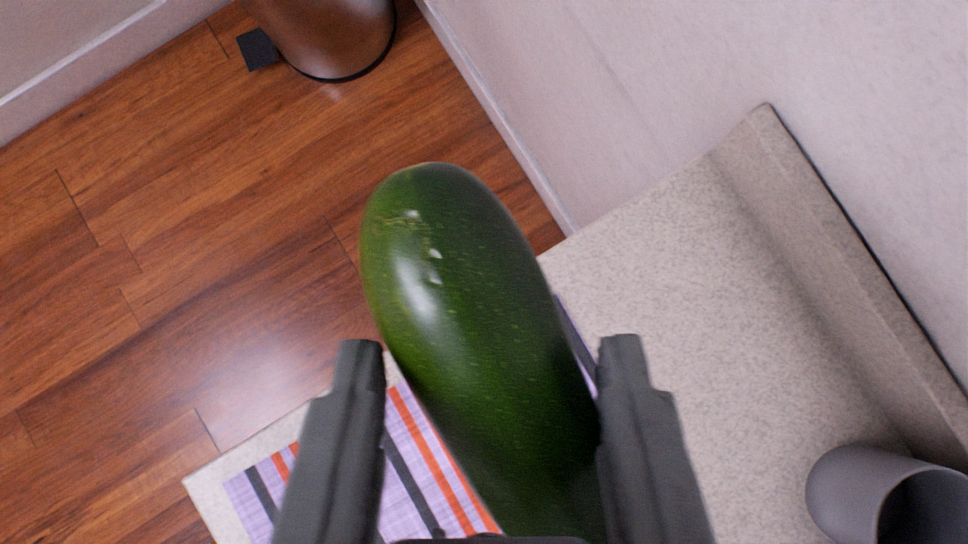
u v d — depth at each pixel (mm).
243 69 1415
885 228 391
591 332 490
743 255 491
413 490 484
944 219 341
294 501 148
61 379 1376
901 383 431
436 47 1405
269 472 488
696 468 480
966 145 300
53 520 1354
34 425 1370
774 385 483
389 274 182
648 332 489
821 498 449
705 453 481
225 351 1369
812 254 444
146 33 1363
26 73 1292
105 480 1357
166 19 1360
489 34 1029
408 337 184
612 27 589
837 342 484
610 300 491
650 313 490
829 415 480
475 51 1203
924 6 278
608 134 774
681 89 535
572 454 188
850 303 434
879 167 365
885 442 477
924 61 295
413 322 181
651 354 487
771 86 416
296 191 1390
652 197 496
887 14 299
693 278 491
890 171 358
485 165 1382
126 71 1423
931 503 438
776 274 489
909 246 380
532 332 185
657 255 493
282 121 1403
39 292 1391
